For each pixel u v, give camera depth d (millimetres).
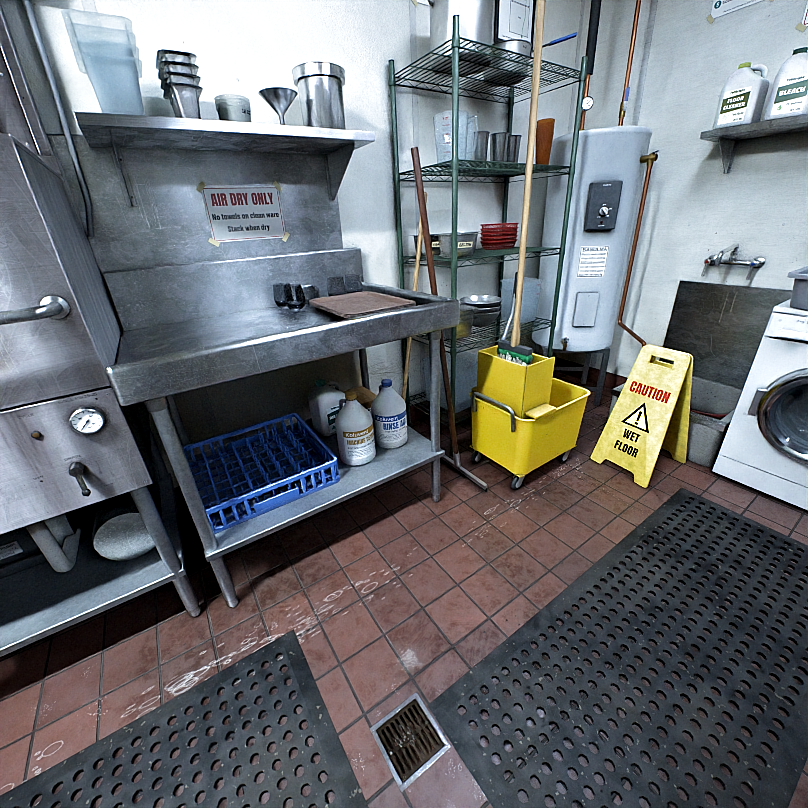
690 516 1527
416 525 1575
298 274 1656
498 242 2184
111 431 890
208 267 1452
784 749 832
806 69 1402
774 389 1449
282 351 1001
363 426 1448
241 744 907
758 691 942
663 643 1071
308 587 1326
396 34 1567
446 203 1994
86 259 1068
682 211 2042
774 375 1471
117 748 906
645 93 2023
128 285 1330
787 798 763
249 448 1593
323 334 1050
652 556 1364
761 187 1749
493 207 2180
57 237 774
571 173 1805
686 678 983
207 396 1645
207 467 1457
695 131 1894
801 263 1709
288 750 892
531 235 2435
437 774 847
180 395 1583
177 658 1116
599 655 1061
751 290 1886
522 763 856
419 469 1934
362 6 1461
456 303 1287
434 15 1422
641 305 2363
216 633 1184
